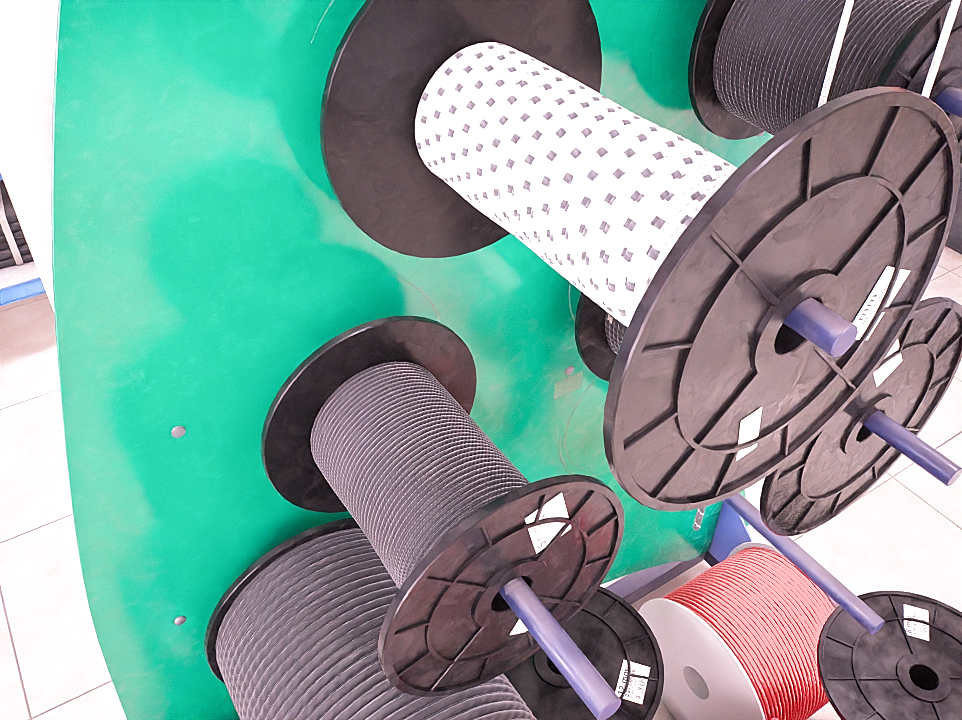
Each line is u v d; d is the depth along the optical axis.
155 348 0.719
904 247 0.502
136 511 0.806
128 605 0.868
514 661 0.728
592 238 0.523
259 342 0.777
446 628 0.637
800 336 0.498
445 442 0.690
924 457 0.752
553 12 0.694
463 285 0.881
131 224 0.647
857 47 0.706
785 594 1.337
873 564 1.730
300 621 0.817
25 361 2.225
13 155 0.627
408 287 0.841
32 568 1.710
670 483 0.507
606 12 0.786
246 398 0.805
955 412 2.089
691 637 1.331
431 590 0.596
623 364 0.407
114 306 0.677
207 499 0.848
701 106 0.857
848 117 0.399
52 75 0.612
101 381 0.708
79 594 1.663
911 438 0.765
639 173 0.510
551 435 1.124
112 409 0.729
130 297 0.680
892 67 0.657
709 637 1.285
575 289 0.985
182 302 0.709
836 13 0.731
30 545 1.755
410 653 0.628
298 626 0.810
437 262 0.843
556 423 1.115
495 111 0.605
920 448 0.756
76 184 0.607
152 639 0.917
